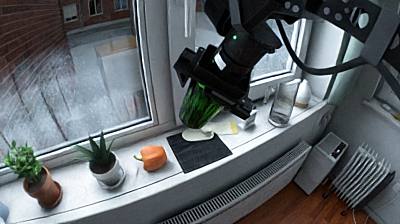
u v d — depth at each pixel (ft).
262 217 3.900
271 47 0.606
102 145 1.575
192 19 1.641
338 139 3.995
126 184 1.639
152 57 1.715
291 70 3.179
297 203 4.129
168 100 2.096
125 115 1.965
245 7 0.489
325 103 3.020
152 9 1.449
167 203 2.061
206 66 0.882
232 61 0.724
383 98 3.121
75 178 1.600
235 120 2.559
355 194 3.254
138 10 1.402
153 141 2.177
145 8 1.412
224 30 0.742
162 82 1.929
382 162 2.695
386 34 0.218
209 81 0.842
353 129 3.720
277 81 2.954
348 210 3.614
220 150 2.080
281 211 3.988
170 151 2.054
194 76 0.831
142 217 1.970
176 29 1.618
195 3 1.561
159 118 2.163
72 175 1.624
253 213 4.014
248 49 0.648
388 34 0.214
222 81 0.816
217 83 0.836
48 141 1.538
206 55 0.934
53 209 1.225
